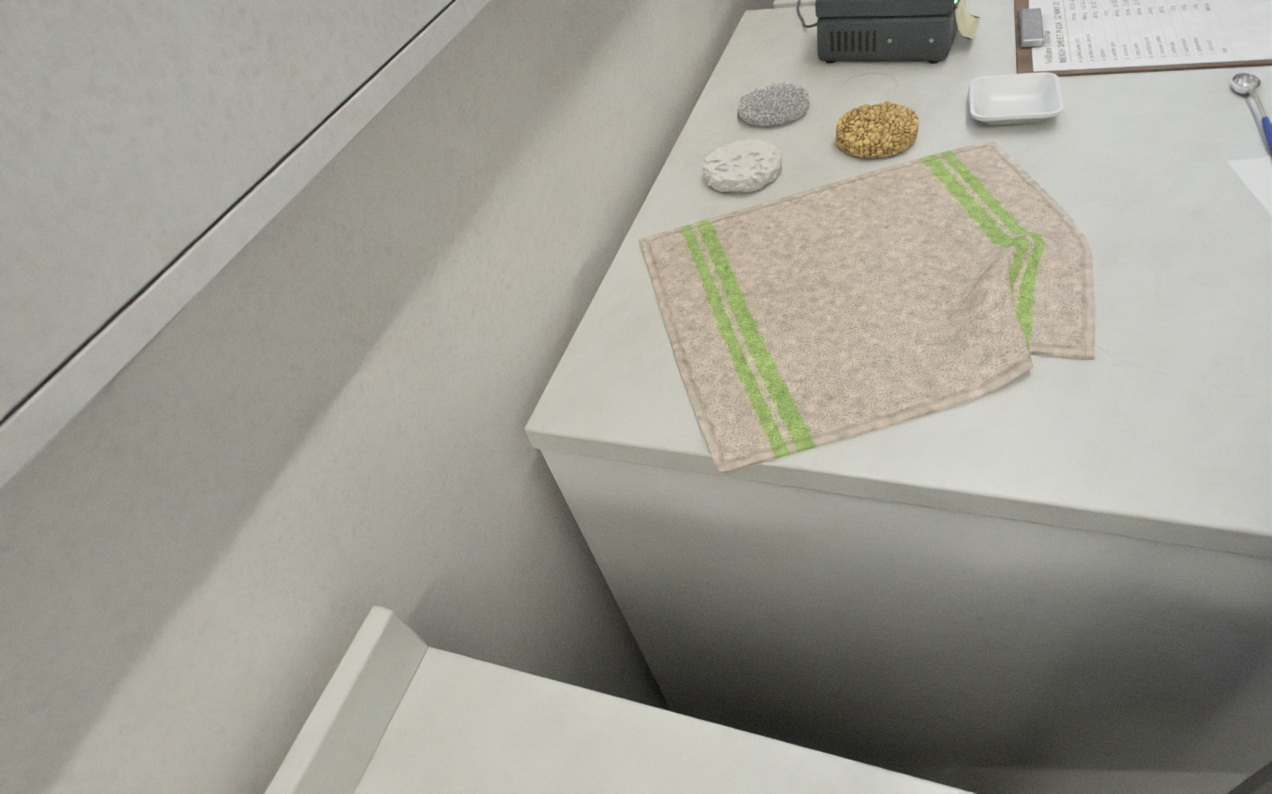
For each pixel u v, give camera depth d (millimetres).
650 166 936
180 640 398
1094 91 843
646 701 1162
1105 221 701
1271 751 710
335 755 464
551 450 684
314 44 381
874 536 641
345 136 407
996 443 565
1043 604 639
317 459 474
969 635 721
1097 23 930
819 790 434
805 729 1084
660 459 638
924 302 670
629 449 641
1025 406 582
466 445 627
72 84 280
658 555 799
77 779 355
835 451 589
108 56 290
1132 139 773
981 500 545
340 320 479
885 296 686
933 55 939
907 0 904
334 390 481
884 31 941
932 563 645
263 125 358
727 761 454
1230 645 600
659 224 838
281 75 365
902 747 1015
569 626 862
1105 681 707
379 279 508
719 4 1117
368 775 491
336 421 486
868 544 653
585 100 756
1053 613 645
